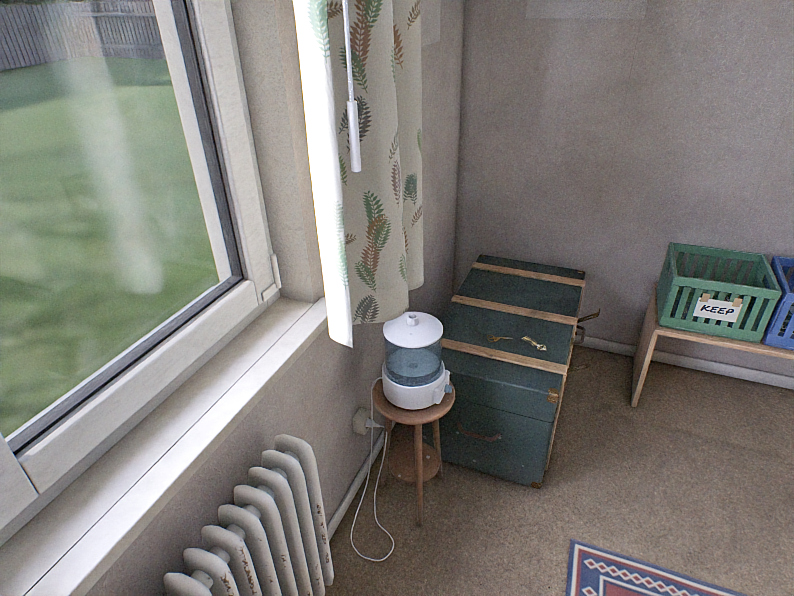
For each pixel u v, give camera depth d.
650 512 1.808
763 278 1.984
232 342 1.221
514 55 2.062
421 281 1.334
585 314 2.520
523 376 1.715
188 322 1.089
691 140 1.979
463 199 2.458
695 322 1.955
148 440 0.969
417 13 0.990
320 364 1.458
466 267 2.641
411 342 1.429
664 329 2.001
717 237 2.118
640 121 2.012
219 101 1.014
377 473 1.975
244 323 1.260
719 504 1.829
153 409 1.035
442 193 2.235
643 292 2.354
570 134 2.132
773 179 1.942
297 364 1.336
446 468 1.987
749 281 2.093
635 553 1.684
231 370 1.135
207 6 0.941
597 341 2.556
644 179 2.112
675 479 1.922
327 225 1.003
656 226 2.187
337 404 1.620
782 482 1.900
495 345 1.858
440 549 1.711
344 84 0.937
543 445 1.761
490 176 2.351
